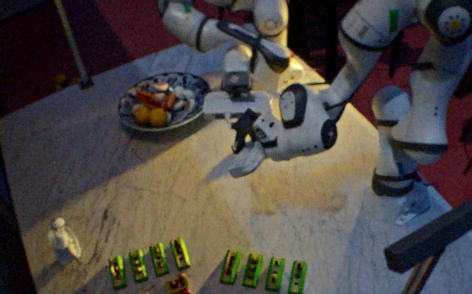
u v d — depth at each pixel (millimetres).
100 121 1593
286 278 1263
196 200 1396
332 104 1052
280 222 1354
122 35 3251
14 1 3461
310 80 1694
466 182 2467
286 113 1010
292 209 1378
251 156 1105
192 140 1527
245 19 3318
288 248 1310
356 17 835
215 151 1499
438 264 1287
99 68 3026
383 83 2896
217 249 1309
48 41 3284
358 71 977
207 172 1453
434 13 761
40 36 3341
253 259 1257
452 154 2574
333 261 1290
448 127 2692
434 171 2501
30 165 1493
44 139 1558
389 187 1241
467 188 2445
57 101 1669
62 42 3257
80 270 1278
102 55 3114
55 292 1243
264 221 1356
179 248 1267
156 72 1735
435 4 754
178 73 1615
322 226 1348
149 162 1479
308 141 1003
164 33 3236
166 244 1318
